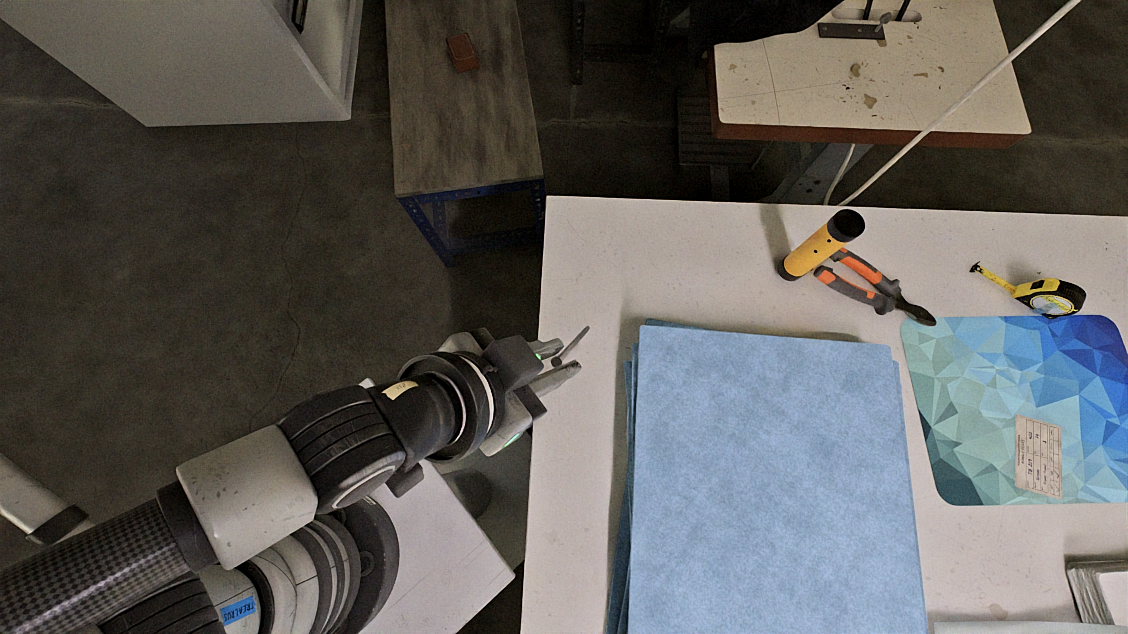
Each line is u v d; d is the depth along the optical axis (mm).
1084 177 1620
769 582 515
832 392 577
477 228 1532
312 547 431
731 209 712
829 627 503
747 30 794
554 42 1765
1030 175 1619
